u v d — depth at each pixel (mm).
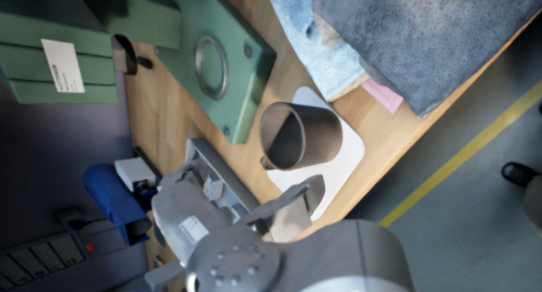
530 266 980
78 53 196
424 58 199
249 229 121
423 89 216
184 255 123
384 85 252
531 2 155
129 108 589
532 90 693
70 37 182
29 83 186
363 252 85
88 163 642
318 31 210
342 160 343
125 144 683
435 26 181
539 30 612
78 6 190
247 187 491
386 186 1169
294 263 98
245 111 359
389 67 211
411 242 1257
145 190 642
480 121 819
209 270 97
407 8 176
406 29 187
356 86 273
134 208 628
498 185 898
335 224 99
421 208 1131
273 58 307
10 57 165
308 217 172
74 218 705
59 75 197
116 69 244
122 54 236
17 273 721
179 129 515
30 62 176
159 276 842
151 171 656
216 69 336
